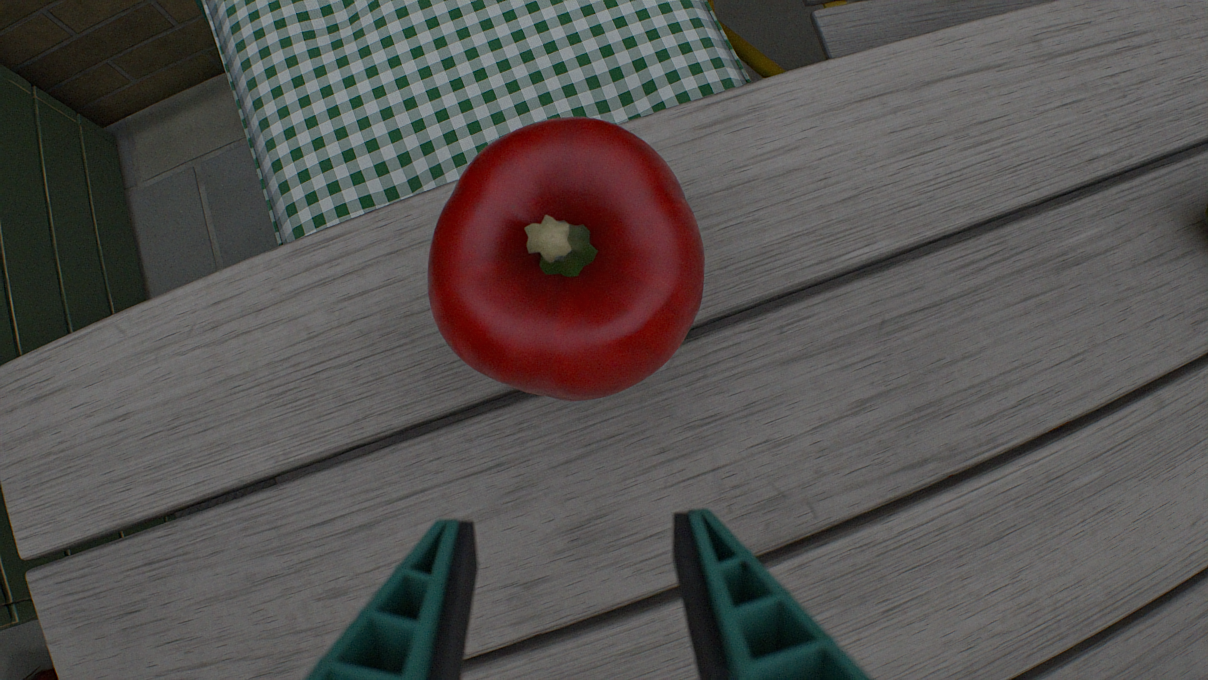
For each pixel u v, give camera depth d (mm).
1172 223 303
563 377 210
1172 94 310
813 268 298
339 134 546
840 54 604
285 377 291
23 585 598
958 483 291
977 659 281
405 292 296
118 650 277
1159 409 293
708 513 107
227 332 293
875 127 305
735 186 302
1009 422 292
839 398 292
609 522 286
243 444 288
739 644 78
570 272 217
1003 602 283
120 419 288
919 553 286
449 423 312
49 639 277
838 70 308
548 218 196
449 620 86
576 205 218
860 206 301
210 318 294
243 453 287
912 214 301
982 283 298
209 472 286
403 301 295
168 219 1054
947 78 309
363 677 73
